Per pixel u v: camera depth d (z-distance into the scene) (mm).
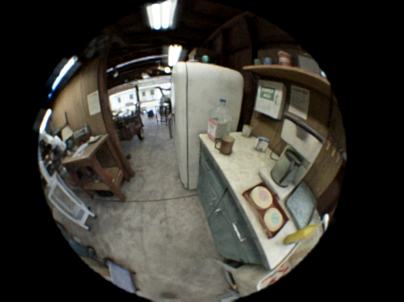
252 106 776
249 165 459
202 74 504
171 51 940
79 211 401
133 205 1025
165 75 4924
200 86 557
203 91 583
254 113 704
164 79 5616
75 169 687
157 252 570
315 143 104
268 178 331
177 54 1137
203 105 650
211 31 661
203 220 947
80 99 442
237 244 302
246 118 851
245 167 448
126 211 926
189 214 1013
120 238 580
